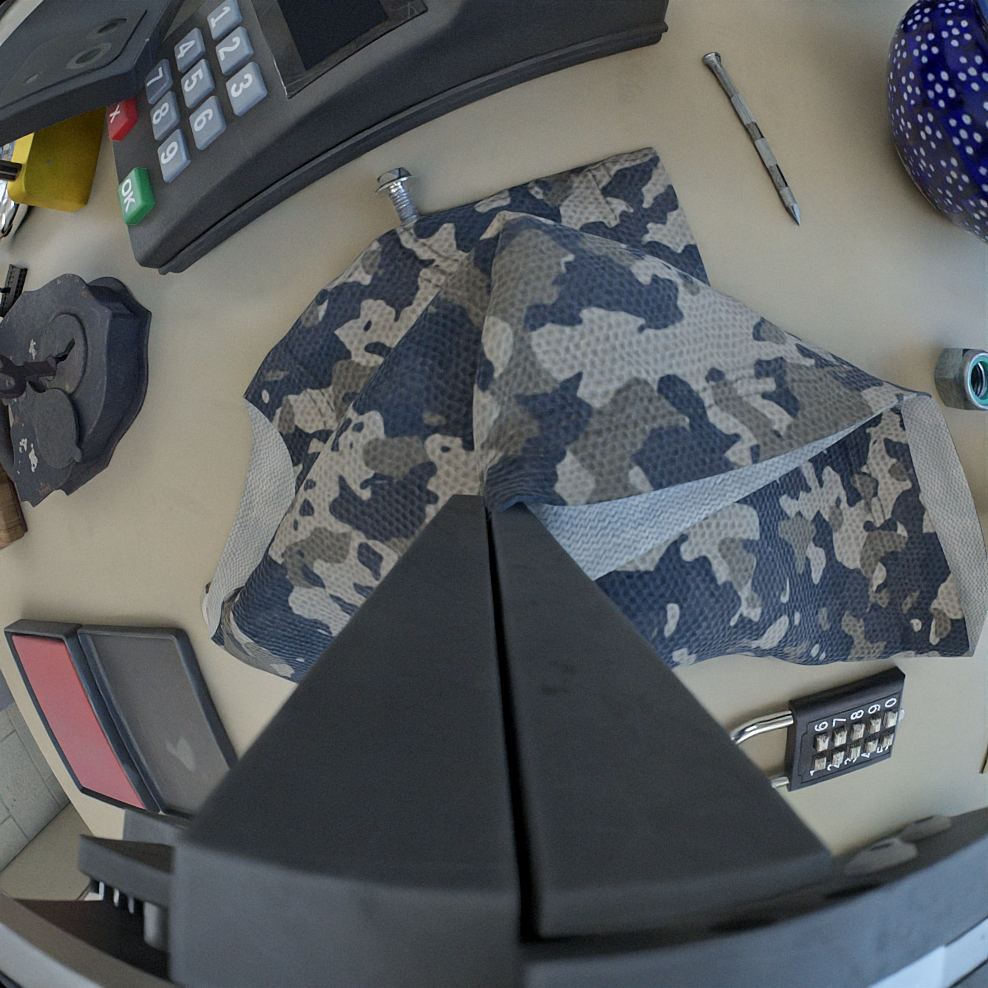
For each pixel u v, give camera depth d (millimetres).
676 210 131
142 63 88
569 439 112
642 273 114
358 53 93
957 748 158
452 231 135
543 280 111
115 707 199
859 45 107
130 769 199
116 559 183
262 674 184
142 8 89
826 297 133
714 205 132
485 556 77
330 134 115
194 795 207
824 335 135
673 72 122
